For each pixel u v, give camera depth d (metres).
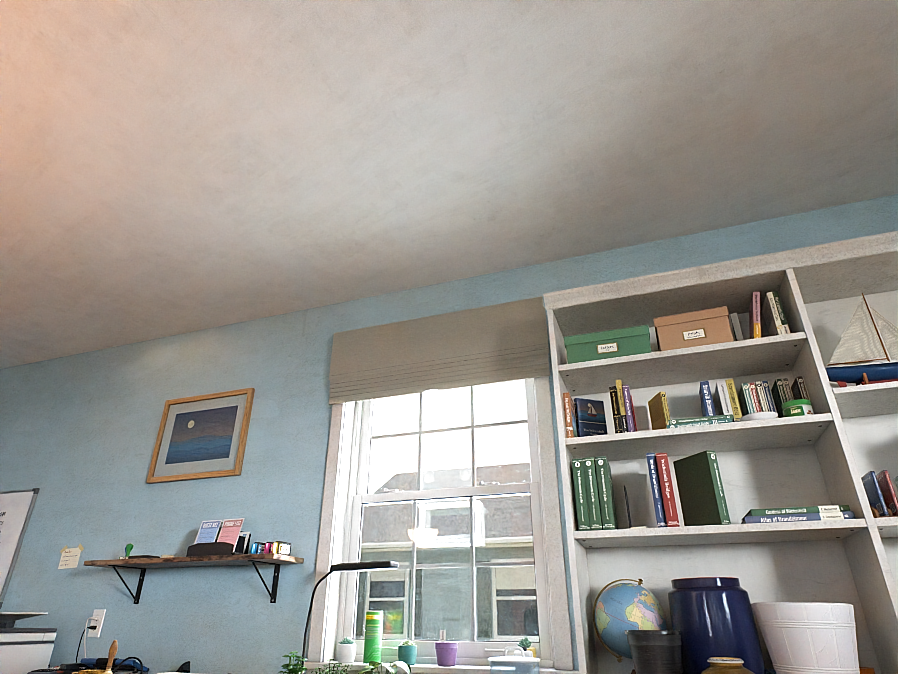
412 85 1.723
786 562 1.760
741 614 1.515
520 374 2.343
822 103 1.776
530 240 2.422
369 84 1.720
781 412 1.875
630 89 1.732
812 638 1.407
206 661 2.322
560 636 1.899
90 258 2.557
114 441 3.045
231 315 3.030
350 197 2.180
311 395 2.714
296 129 1.879
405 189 2.139
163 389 3.083
